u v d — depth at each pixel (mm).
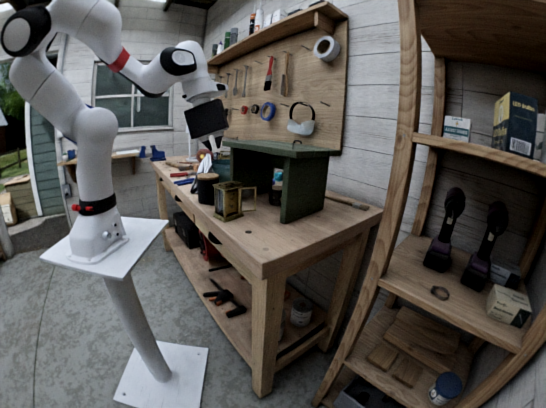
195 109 575
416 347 547
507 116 230
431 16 311
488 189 494
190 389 771
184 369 878
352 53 810
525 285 357
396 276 474
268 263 469
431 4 268
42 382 447
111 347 879
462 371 420
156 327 1123
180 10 1732
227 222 641
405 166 392
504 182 444
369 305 497
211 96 619
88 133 381
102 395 580
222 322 999
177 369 868
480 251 409
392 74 698
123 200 2018
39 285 1079
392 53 671
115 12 292
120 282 572
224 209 634
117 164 1887
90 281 1349
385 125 774
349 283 899
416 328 634
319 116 1004
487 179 494
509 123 225
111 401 572
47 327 788
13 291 873
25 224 1868
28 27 150
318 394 702
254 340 672
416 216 687
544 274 260
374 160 842
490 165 478
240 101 1535
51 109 317
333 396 708
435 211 662
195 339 1100
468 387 358
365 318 521
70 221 1573
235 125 1635
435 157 603
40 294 1004
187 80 527
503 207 341
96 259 440
